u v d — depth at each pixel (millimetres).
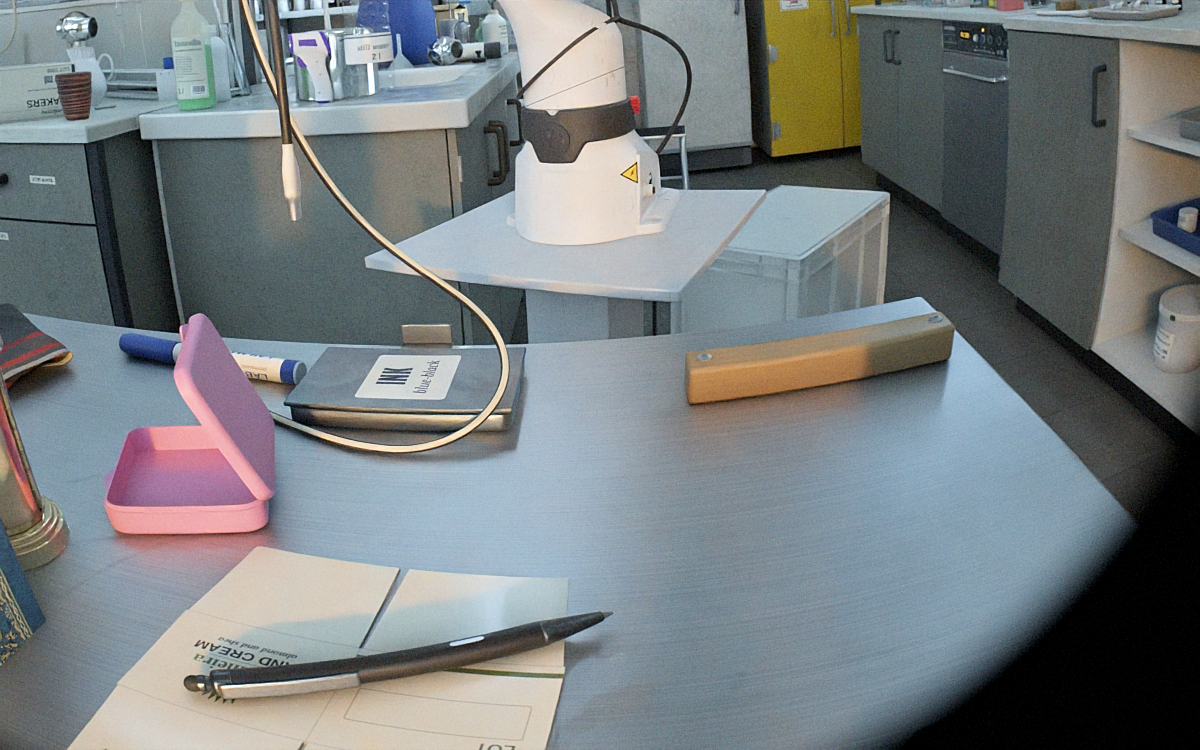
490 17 2722
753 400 344
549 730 149
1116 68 1260
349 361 426
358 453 344
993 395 274
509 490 300
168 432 343
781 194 2212
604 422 352
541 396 391
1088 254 1323
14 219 1544
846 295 1834
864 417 298
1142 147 1230
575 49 808
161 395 411
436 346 442
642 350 431
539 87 827
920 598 164
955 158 2360
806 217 1943
